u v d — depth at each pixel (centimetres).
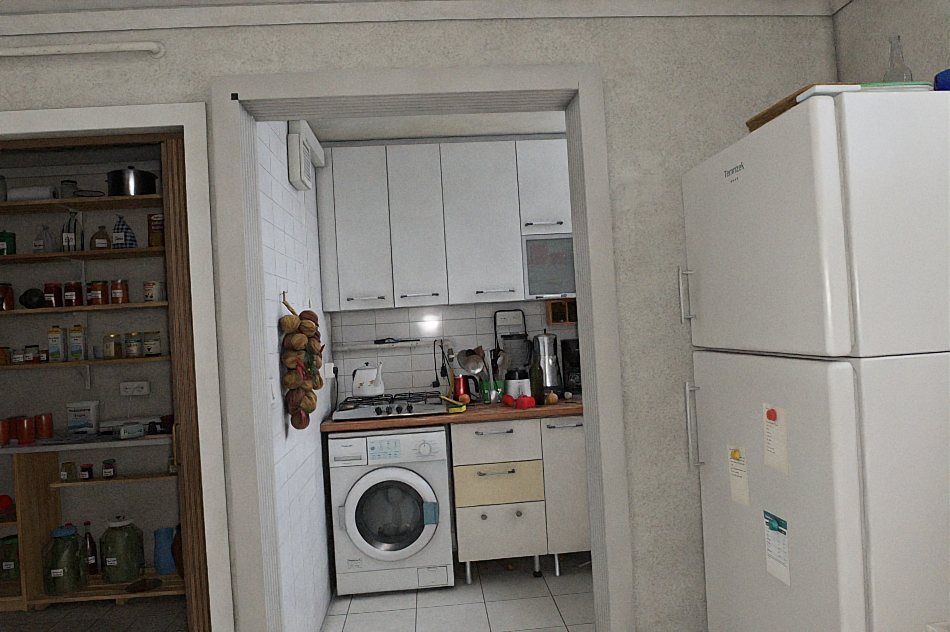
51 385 381.5
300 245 310.6
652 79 224.7
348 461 335.7
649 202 223.8
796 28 229.3
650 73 224.7
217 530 209.3
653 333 223.1
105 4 202.9
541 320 405.7
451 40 219.4
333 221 367.0
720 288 176.3
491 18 220.0
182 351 211.9
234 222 205.2
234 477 203.8
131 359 361.8
